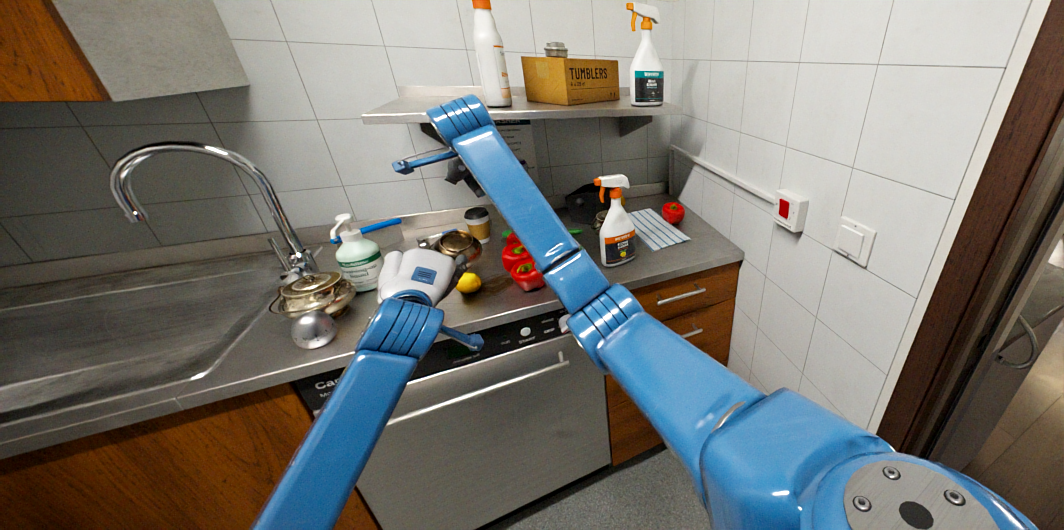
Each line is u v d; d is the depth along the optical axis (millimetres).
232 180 914
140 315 831
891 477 189
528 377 844
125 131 803
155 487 616
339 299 733
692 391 326
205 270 889
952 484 180
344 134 983
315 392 679
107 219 840
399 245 1044
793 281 911
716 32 1049
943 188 556
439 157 598
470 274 837
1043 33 417
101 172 809
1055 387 1722
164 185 862
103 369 819
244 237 955
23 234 791
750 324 1130
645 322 460
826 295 815
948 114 534
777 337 1011
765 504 204
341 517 804
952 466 1205
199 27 742
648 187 1495
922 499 175
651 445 1273
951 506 170
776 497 202
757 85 919
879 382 721
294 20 860
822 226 794
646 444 1256
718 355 1257
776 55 840
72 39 515
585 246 1081
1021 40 452
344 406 419
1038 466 1369
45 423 525
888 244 655
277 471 701
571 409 1017
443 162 1121
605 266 981
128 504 607
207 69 744
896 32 584
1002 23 461
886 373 702
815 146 776
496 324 787
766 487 208
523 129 1192
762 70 893
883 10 597
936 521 164
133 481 598
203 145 705
